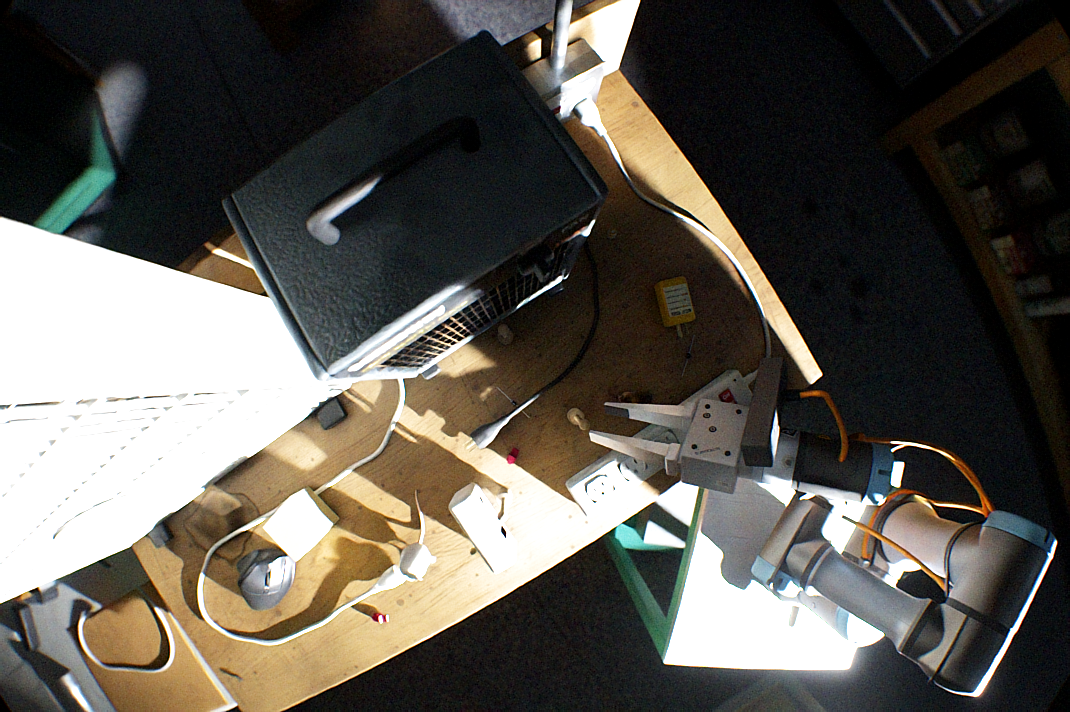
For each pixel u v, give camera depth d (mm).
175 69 1540
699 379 649
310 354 318
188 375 274
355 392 646
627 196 656
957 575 361
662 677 1475
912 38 1220
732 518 712
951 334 1520
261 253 321
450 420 645
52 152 1139
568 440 645
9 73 982
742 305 652
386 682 1470
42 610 744
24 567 339
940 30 1125
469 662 1475
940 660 314
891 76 1465
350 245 321
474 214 322
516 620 1481
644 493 643
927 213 1535
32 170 1132
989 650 289
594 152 658
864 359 1514
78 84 1397
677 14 1553
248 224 321
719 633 705
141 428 287
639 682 1474
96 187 1409
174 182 1524
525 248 328
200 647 630
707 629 706
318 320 319
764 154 1536
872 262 1526
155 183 1523
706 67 1546
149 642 746
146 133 1530
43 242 192
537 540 640
